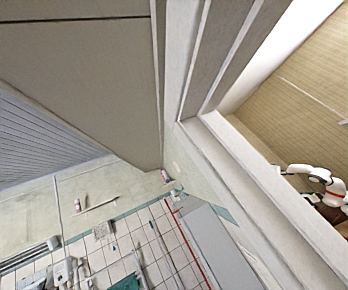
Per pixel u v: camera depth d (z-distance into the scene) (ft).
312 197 4.813
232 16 0.420
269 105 5.810
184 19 0.432
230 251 1.248
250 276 1.164
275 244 0.649
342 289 0.580
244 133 7.232
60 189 4.970
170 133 1.548
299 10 2.768
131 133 1.573
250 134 7.230
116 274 3.876
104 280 3.790
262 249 0.726
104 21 0.535
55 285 3.487
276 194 0.747
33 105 0.718
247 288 1.122
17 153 3.244
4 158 3.219
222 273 1.160
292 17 2.867
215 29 0.437
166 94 0.920
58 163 4.627
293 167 4.119
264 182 0.779
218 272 1.161
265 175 0.804
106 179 5.307
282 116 5.543
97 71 0.712
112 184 5.223
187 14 0.411
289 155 6.079
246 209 0.732
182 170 1.993
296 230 0.690
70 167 5.349
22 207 4.565
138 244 4.290
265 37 0.570
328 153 4.739
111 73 0.757
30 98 0.689
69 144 3.823
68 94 0.766
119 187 5.185
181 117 0.990
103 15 0.517
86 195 4.934
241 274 1.167
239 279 1.148
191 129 0.997
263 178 0.792
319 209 4.205
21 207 4.562
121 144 1.751
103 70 0.721
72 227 4.384
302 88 4.527
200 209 1.421
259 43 0.590
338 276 0.599
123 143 1.748
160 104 1.166
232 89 4.932
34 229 4.274
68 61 0.612
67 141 3.647
